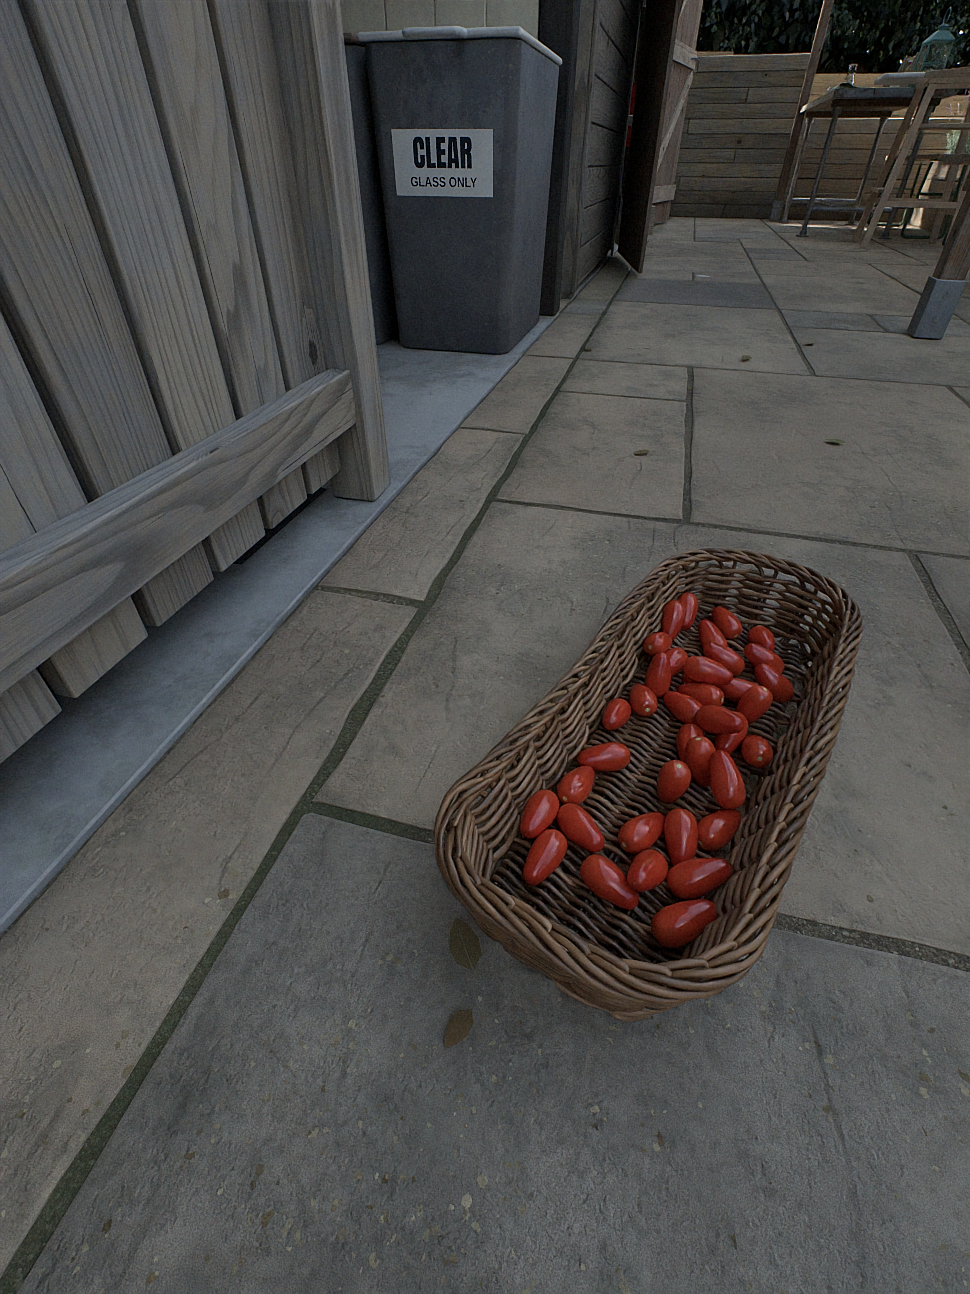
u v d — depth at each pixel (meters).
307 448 0.728
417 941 0.404
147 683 0.600
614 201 3.094
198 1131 0.326
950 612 0.712
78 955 0.397
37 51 0.405
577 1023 0.367
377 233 1.552
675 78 4.314
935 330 1.787
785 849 0.363
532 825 0.427
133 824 0.476
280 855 0.455
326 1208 0.302
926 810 0.492
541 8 1.586
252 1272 0.284
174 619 0.684
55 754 0.528
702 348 1.703
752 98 5.136
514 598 0.724
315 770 0.520
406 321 1.623
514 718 0.569
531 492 0.956
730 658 0.578
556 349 1.679
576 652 0.645
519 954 0.377
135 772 0.513
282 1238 0.293
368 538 0.836
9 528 0.429
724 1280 0.283
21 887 0.432
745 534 0.853
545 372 1.500
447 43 1.247
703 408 1.285
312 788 0.509
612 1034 0.362
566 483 0.982
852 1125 0.329
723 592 0.661
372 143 1.444
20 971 0.389
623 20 2.380
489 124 1.313
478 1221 0.298
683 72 4.428
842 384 1.433
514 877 0.422
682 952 0.380
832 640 0.570
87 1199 0.304
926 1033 0.363
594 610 0.706
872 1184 0.310
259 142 0.607
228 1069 0.348
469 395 1.343
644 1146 0.321
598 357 1.614
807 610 0.624
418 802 0.494
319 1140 0.323
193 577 0.621
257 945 0.401
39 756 0.526
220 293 0.590
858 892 0.436
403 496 0.940
